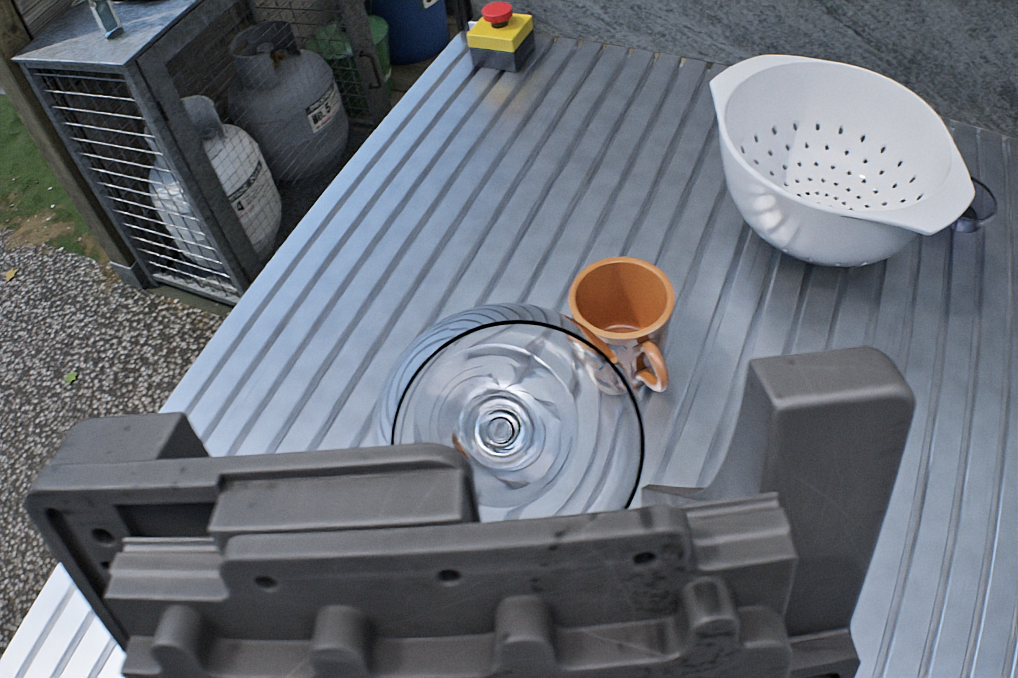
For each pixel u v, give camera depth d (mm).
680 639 79
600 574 78
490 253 829
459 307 790
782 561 78
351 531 79
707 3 925
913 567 561
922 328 697
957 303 708
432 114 994
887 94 739
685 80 974
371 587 79
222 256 1760
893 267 747
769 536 80
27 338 2055
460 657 82
